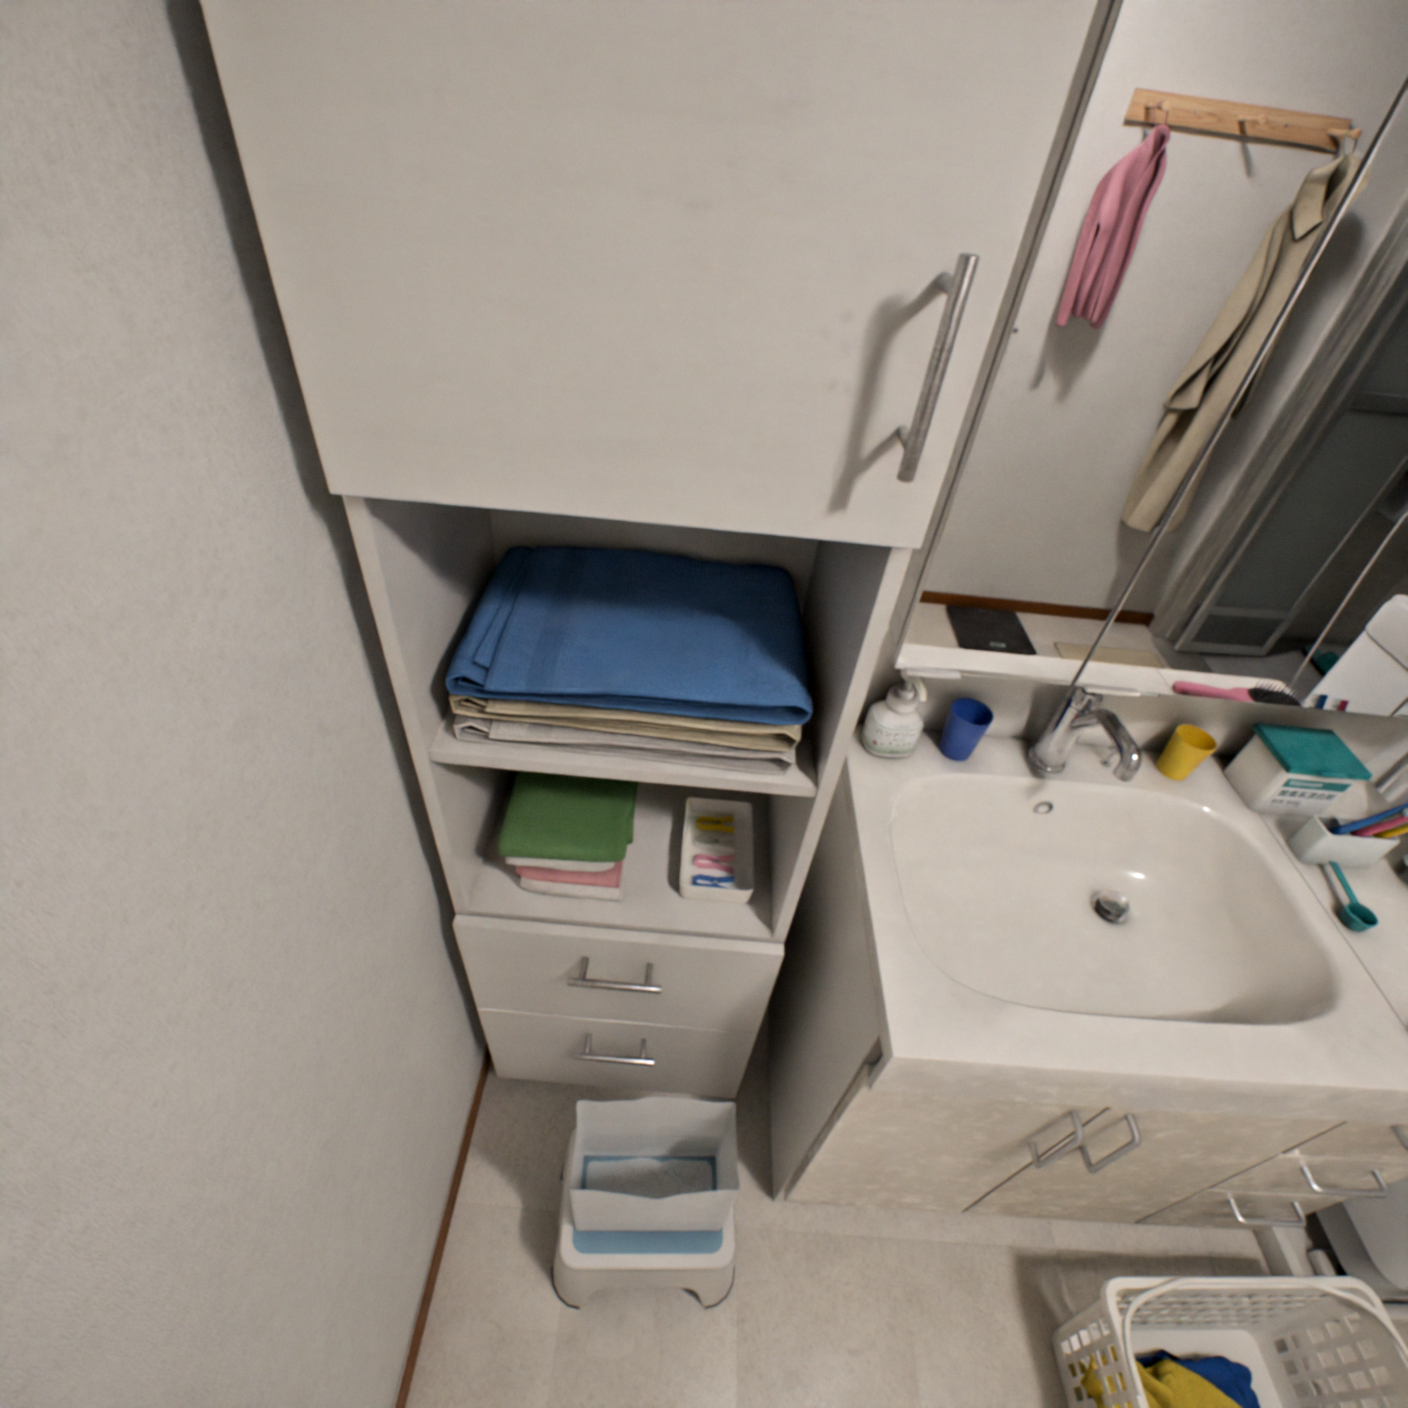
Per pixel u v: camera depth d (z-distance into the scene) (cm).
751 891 104.8
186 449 46.2
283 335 55.4
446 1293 120.2
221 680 52.1
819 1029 111.1
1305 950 93.9
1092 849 118.0
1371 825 96.5
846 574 76.8
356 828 77.3
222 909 54.6
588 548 95.3
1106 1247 132.3
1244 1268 130.8
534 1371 113.5
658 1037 124.4
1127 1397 98.9
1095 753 116.6
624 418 51.8
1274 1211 118.1
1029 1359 119.0
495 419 52.4
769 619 86.9
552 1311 119.6
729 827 116.2
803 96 39.0
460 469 55.2
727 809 118.6
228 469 50.6
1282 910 98.4
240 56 38.8
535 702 78.6
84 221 36.6
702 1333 118.9
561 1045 129.2
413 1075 103.2
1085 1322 110.7
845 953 100.1
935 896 112.8
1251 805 108.8
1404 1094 77.9
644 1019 119.7
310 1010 70.3
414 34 38.0
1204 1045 80.0
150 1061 47.8
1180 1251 132.5
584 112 40.0
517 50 38.2
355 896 78.6
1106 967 105.4
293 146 41.6
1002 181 41.0
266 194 43.4
